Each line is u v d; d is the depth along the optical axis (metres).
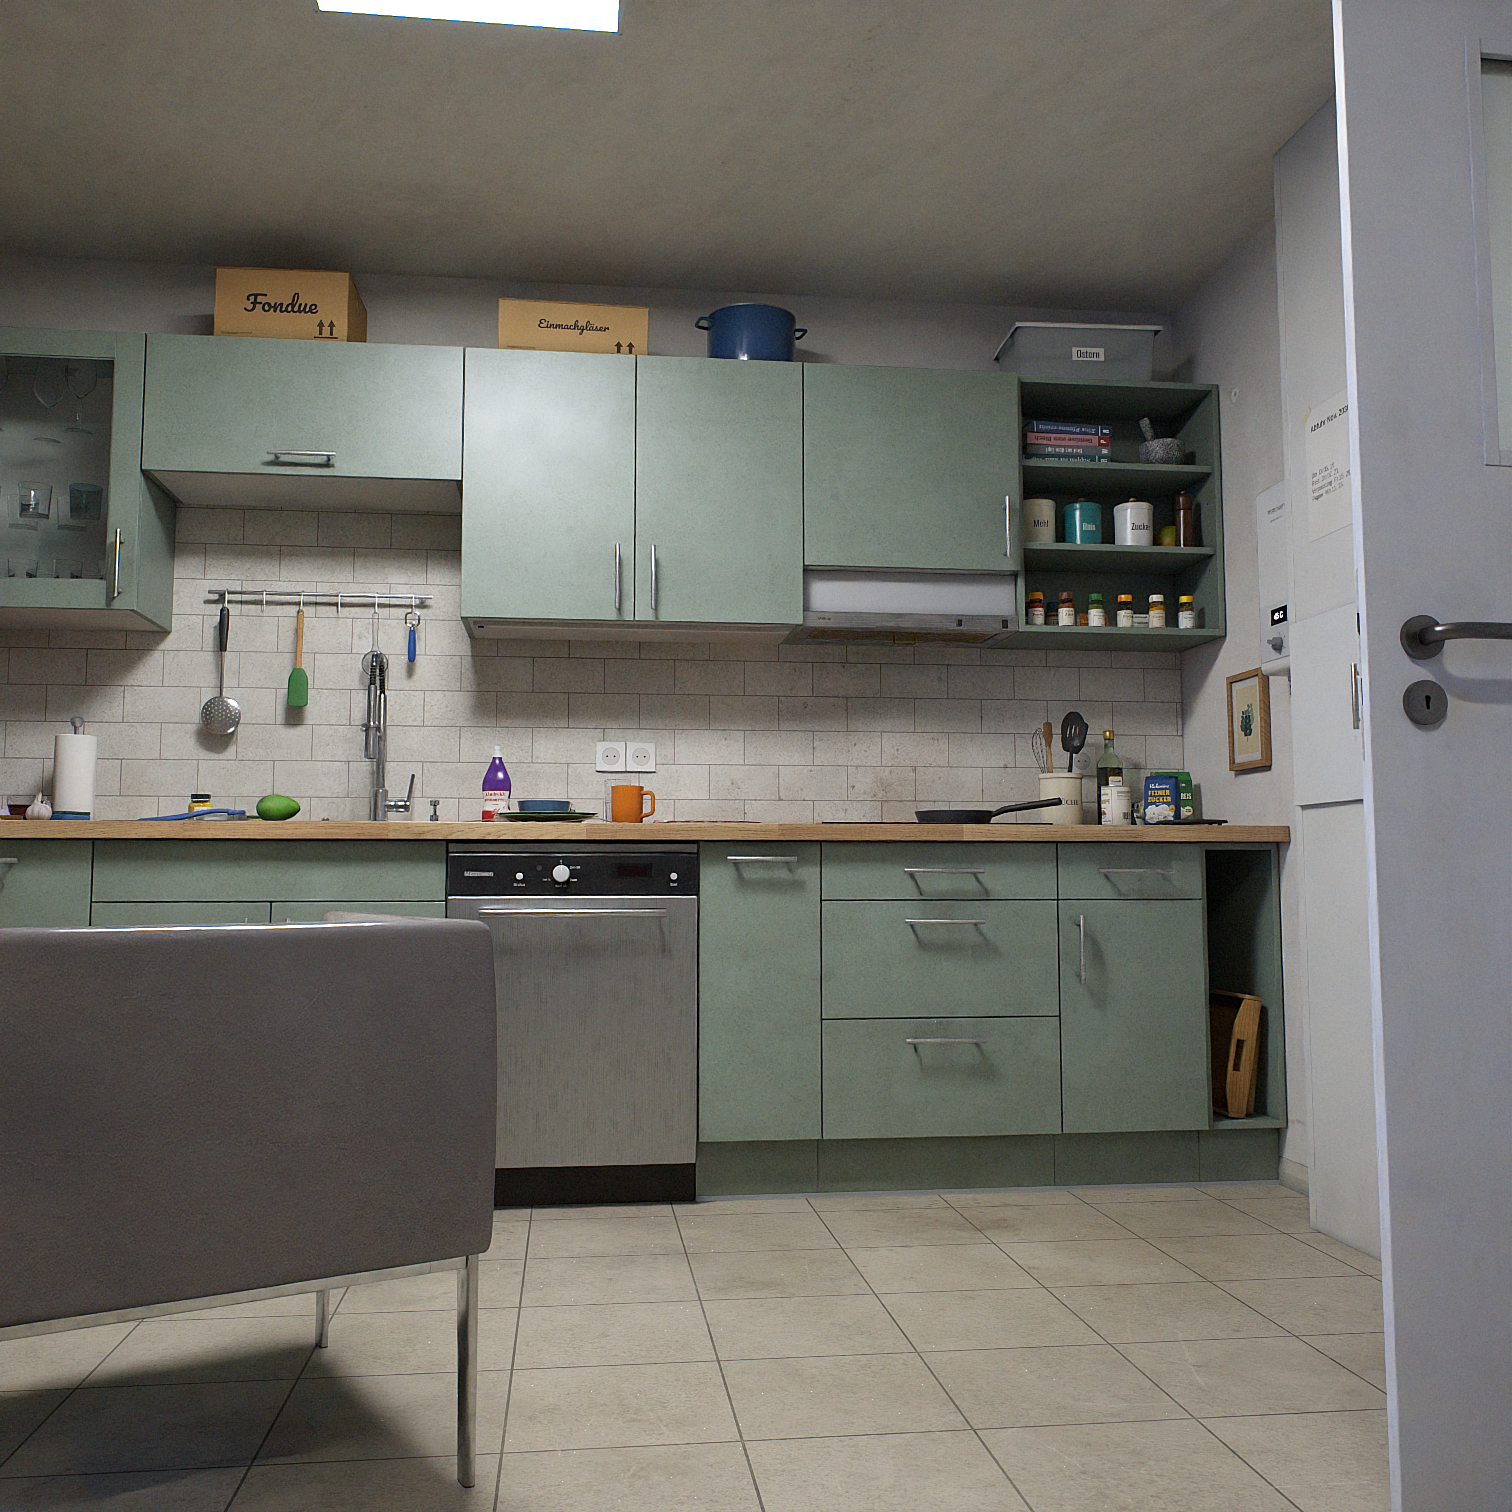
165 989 1.644
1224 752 3.950
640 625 3.756
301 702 3.840
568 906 3.364
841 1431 1.999
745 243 3.851
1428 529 1.661
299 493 3.807
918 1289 2.687
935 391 3.864
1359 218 1.683
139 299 3.954
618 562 3.669
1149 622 3.984
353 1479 1.840
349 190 3.553
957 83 3.075
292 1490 1.807
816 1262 2.875
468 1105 1.829
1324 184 3.143
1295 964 3.549
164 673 3.865
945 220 3.717
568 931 3.359
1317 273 3.169
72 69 3.020
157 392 3.603
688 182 3.513
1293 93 3.115
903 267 4.003
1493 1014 1.619
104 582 3.546
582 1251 2.960
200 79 3.058
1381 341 1.673
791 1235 3.092
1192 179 3.499
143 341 3.610
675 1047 3.366
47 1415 2.060
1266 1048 3.645
